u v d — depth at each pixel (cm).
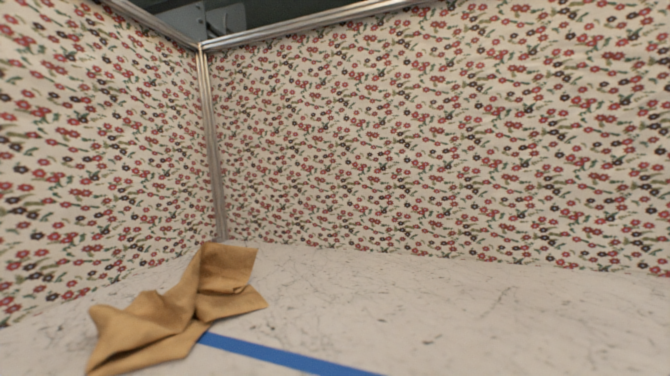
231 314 27.7
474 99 39.3
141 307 29.0
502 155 39.3
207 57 54.0
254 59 50.6
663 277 35.2
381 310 29.2
